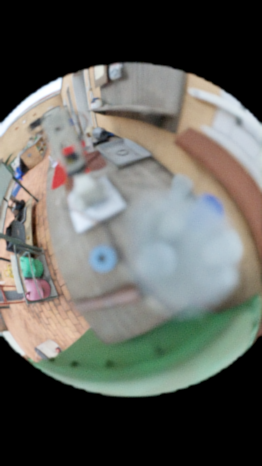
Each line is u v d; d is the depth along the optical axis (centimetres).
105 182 29.4
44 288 75.1
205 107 6.2
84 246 24.4
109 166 34.9
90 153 37.4
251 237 14.6
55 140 11.5
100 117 47.2
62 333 65.9
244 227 16.5
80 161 19.8
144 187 30.6
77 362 7.5
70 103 82.5
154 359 7.6
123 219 26.8
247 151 6.4
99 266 21.2
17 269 48.7
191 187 30.3
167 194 29.7
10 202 149.2
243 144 6.1
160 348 11.3
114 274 22.1
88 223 24.7
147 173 33.1
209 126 10.5
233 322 5.3
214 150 13.5
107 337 15.9
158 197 29.3
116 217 27.0
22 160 155.9
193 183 28.5
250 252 15.5
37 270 81.4
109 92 17.3
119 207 26.1
